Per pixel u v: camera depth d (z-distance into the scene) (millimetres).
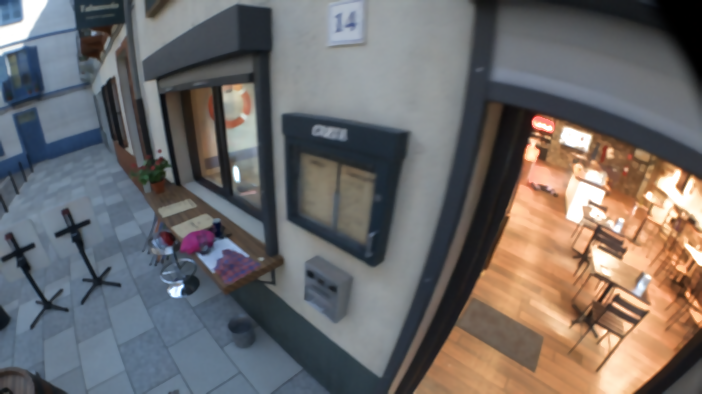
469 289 1033
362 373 1409
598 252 1975
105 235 3739
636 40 193
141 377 1871
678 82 160
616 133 290
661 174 4310
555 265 2991
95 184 5928
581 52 290
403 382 1482
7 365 1697
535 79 389
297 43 869
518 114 604
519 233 3725
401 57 633
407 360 1201
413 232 855
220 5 1076
